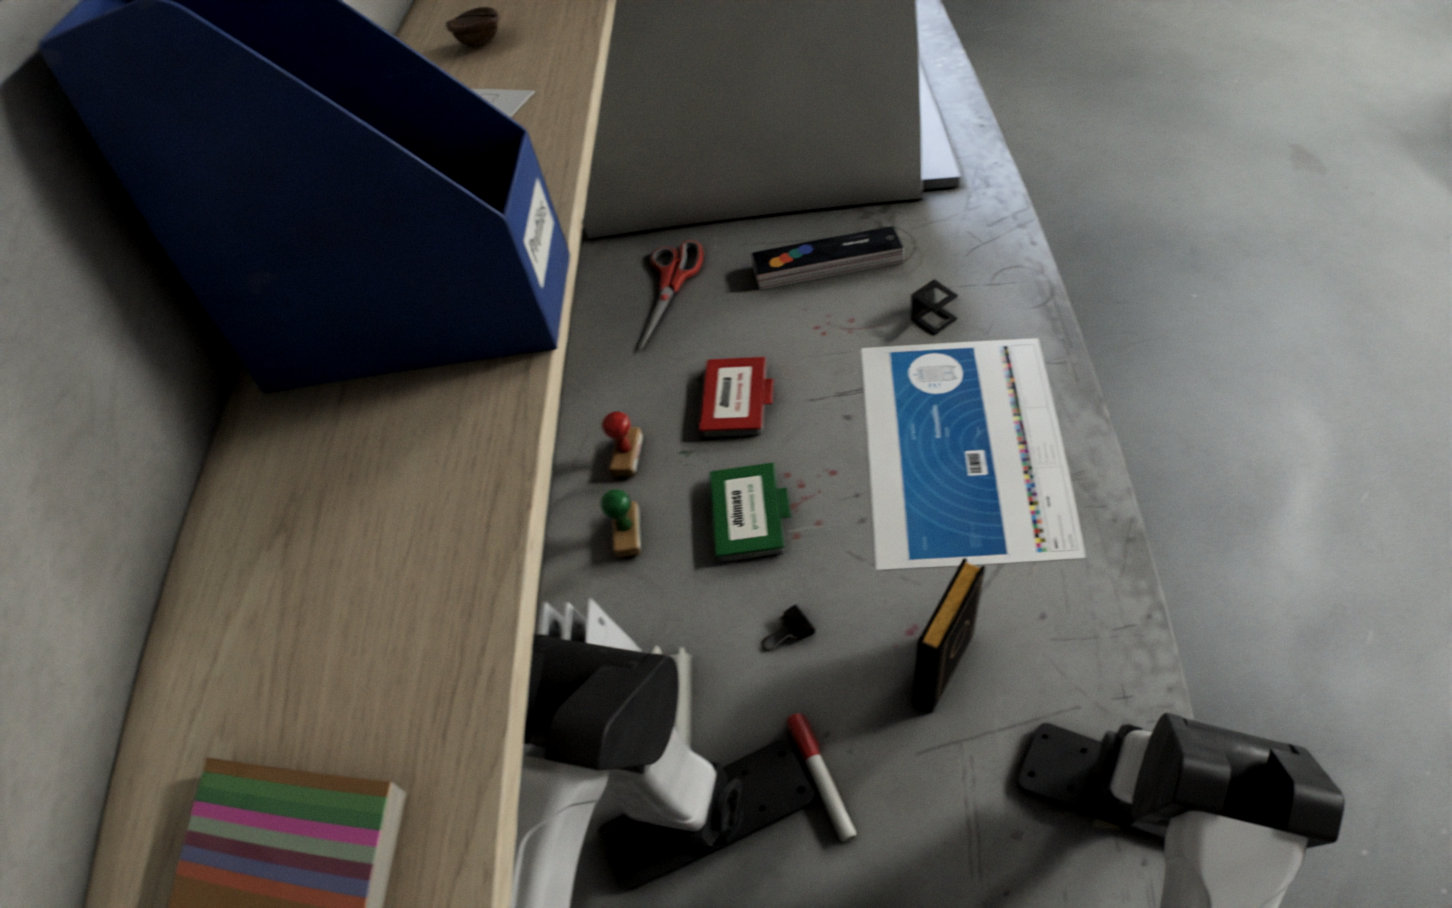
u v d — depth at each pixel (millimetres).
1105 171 2626
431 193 448
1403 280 2186
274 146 419
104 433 453
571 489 1121
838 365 1163
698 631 981
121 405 469
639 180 1303
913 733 874
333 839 369
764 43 1124
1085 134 2749
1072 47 3076
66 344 424
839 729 891
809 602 979
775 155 1267
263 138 415
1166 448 2023
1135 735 658
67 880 373
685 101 1197
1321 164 2521
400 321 520
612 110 1208
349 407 545
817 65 1148
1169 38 3054
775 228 1339
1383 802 1449
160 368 507
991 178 1333
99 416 449
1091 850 772
